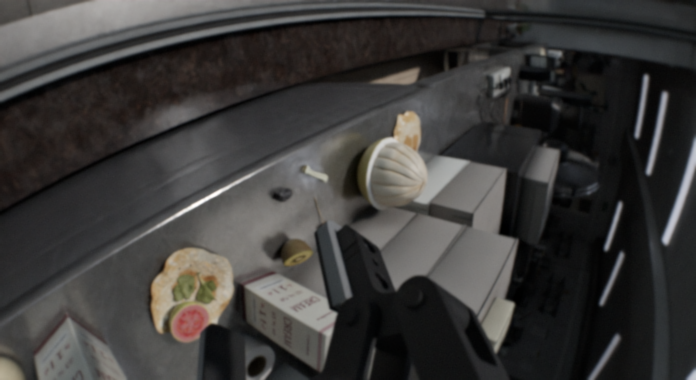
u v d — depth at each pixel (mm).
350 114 717
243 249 505
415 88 908
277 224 551
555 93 2279
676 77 3300
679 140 3105
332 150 616
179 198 449
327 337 404
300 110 820
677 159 3128
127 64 697
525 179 977
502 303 517
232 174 492
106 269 338
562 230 9666
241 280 515
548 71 1754
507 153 1018
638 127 5862
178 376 447
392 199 649
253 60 997
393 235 663
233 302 511
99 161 745
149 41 691
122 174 603
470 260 565
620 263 5495
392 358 93
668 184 3396
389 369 92
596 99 10696
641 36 2582
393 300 80
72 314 308
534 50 2240
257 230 520
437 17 1874
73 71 569
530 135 1141
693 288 2029
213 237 457
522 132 1175
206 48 859
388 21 1496
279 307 455
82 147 662
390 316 84
